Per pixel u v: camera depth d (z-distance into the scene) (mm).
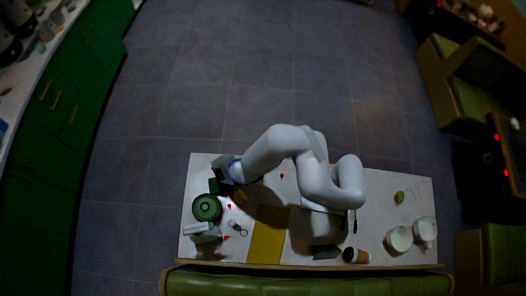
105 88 1718
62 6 1071
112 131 1793
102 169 1716
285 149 495
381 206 946
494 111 1325
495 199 1997
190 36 2085
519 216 1843
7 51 835
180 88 1929
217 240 843
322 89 2045
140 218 1666
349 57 2186
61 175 1352
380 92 2114
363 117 2018
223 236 868
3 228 848
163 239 1650
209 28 2129
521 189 1192
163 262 1616
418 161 1980
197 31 2108
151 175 1742
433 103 2121
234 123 1889
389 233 853
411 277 861
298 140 494
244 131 1881
